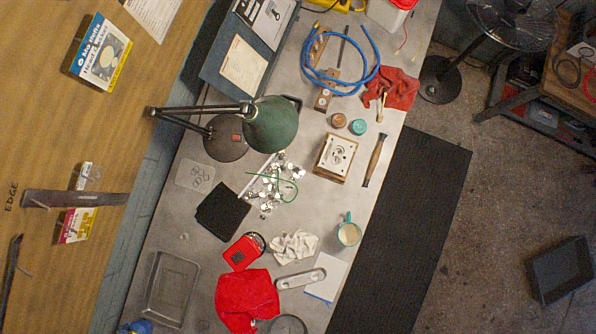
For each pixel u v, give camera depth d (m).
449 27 2.074
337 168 1.252
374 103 1.363
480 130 2.263
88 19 0.617
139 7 0.763
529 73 1.923
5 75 0.471
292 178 1.317
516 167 2.243
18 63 0.490
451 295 2.180
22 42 0.481
